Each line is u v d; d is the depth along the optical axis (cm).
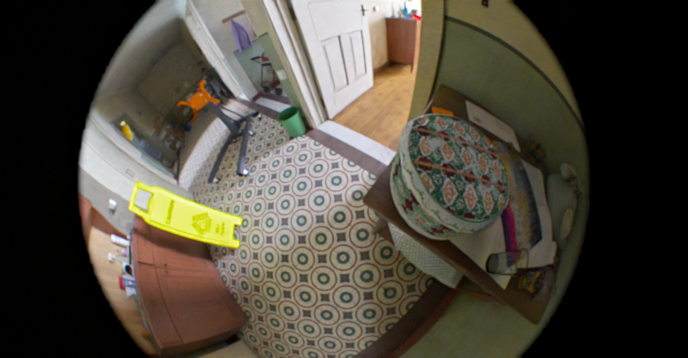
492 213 9.9
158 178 88.5
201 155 183.7
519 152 18.1
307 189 113.1
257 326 69.0
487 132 23.2
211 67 194.9
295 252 93.9
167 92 200.2
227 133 184.9
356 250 87.5
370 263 82.2
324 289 79.6
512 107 17.6
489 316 17.9
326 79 104.7
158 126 178.8
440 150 14.4
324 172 116.8
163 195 49.4
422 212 14.5
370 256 84.1
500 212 9.6
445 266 55.0
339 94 127.8
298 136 140.2
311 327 67.3
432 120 16.7
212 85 93.2
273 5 35.4
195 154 194.6
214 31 73.8
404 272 74.8
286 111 128.8
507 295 7.8
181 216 60.6
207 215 81.4
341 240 92.2
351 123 134.5
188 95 281.7
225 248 104.0
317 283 82.1
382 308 67.0
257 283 86.9
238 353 42.4
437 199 12.5
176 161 224.1
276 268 90.6
